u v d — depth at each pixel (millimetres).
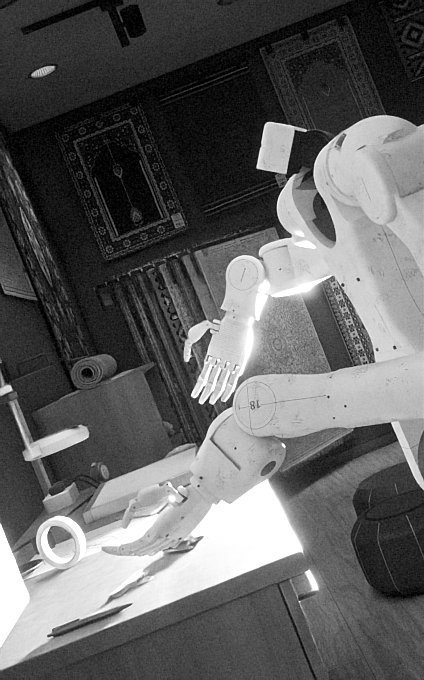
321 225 1380
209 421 6039
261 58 6652
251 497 1827
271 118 6657
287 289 1799
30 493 3024
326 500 5725
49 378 4230
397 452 6298
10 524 2646
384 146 1101
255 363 6121
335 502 5584
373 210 1131
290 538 1405
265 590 1325
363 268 1298
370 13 6661
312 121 6636
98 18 5103
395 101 6669
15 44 5008
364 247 1287
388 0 6634
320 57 6635
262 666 1326
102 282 6647
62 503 2768
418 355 1189
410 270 1314
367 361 6495
